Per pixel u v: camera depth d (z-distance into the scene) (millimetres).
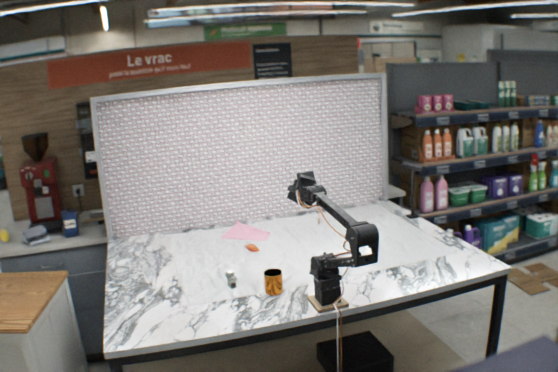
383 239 2744
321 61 3943
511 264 4403
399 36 16899
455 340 3315
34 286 2344
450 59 17205
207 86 2911
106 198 2880
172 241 2888
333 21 16023
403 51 13707
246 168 3127
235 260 2582
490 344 2386
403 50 13697
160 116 2898
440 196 4102
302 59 3890
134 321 1997
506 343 3191
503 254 4293
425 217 4020
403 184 4314
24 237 2988
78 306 3077
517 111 4210
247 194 3167
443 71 4327
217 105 2984
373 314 2089
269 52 3793
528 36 4740
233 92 2994
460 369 629
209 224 3138
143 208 2991
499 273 2251
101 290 3107
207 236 2943
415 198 4167
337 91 3186
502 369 615
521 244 4448
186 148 2988
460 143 4119
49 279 2427
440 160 4038
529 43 4763
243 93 3013
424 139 3975
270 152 3149
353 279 2294
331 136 3244
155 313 2062
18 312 2072
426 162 3998
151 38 14330
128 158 2896
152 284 2340
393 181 4368
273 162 3169
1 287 2327
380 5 16415
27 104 3294
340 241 2757
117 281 2380
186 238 2926
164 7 10234
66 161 3482
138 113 2855
